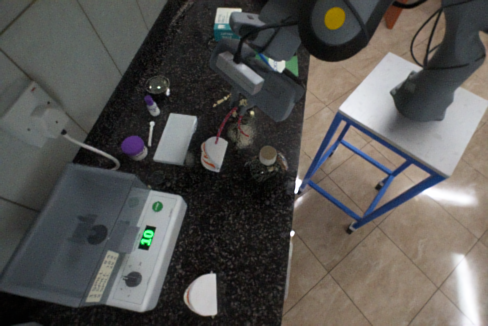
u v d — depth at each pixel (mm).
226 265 534
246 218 582
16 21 413
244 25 401
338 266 1347
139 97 749
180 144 656
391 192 1551
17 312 489
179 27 906
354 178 1593
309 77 2005
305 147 1696
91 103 608
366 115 820
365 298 1277
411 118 810
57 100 514
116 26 650
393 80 896
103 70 630
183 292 509
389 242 1410
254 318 489
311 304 1262
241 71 423
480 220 1476
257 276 524
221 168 642
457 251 1392
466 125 806
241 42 400
